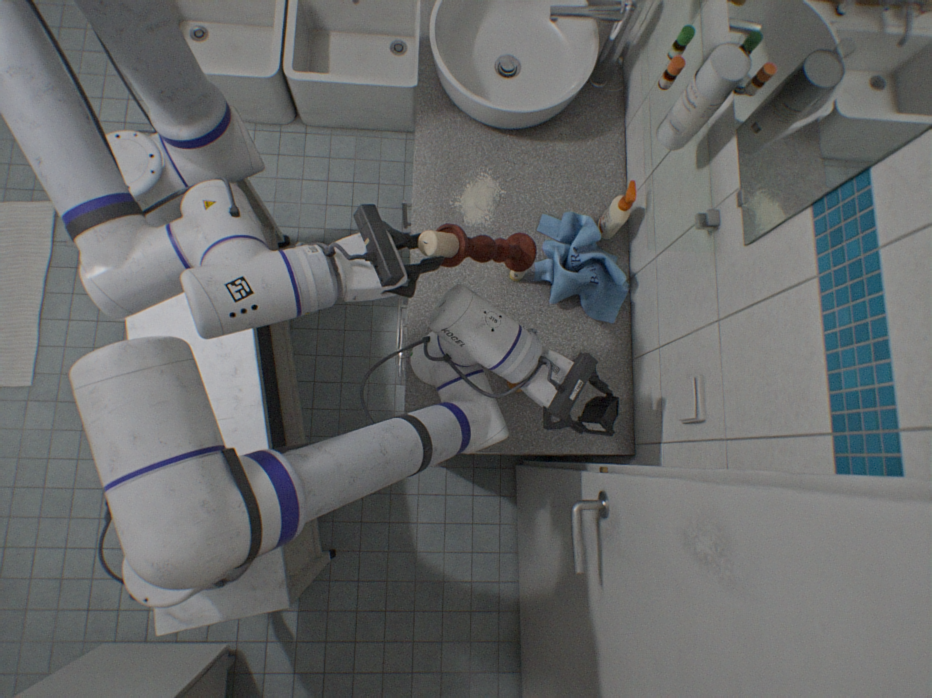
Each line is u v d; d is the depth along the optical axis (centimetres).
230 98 215.3
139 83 108.4
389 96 212.1
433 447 95.2
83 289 214.7
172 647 184.6
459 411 103.2
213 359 145.7
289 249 83.9
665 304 120.5
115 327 213.2
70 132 79.1
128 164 123.6
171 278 83.7
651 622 88.9
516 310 137.6
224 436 142.6
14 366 207.2
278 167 228.8
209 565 63.5
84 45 231.6
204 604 135.5
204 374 144.8
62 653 192.8
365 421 214.0
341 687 197.6
